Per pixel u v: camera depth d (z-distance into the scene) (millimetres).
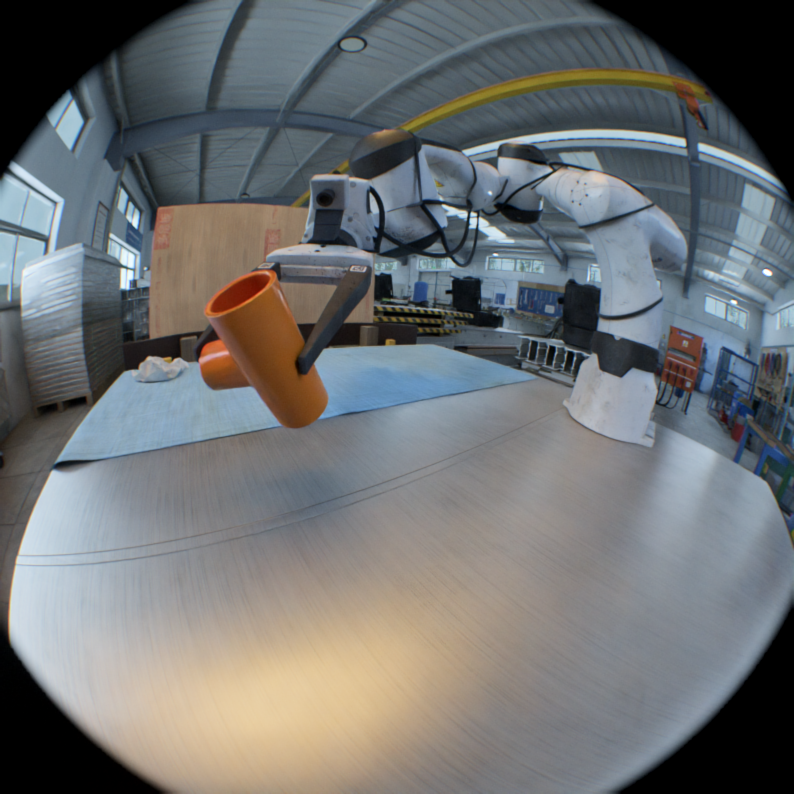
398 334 992
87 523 102
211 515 154
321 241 257
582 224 278
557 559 141
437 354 744
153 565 102
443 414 356
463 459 256
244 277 130
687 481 205
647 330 267
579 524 170
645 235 218
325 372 486
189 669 58
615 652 68
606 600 103
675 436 340
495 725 51
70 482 124
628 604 94
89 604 55
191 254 683
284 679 70
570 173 337
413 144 244
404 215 304
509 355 3466
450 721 57
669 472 229
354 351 687
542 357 2139
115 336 2113
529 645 89
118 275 1991
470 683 74
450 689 72
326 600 115
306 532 158
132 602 74
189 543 127
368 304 1142
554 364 1980
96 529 102
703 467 231
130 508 134
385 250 353
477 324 3320
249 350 125
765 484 137
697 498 171
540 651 84
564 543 153
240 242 772
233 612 96
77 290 1109
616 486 213
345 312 192
